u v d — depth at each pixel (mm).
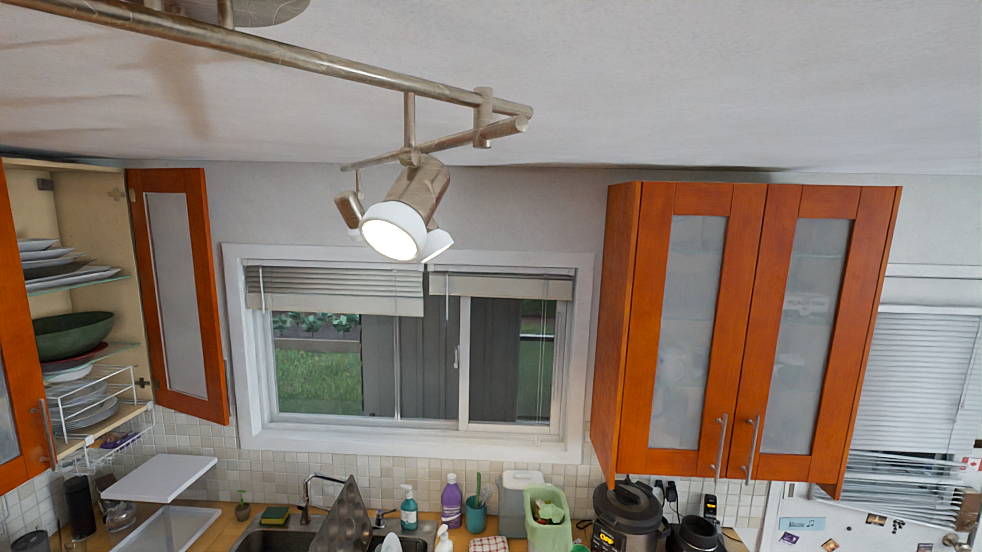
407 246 310
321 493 1883
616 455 1426
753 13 301
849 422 1370
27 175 1573
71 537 1693
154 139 1051
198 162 1639
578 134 832
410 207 309
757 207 1255
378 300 1711
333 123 774
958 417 1664
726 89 495
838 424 1371
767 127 717
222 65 449
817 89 486
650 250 1292
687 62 406
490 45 374
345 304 1720
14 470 1281
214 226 1684
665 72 438
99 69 473
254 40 239
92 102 644
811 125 692
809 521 1811
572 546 1605
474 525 1745
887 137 786
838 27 321
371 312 1722
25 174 1566
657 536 1538
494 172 1599
